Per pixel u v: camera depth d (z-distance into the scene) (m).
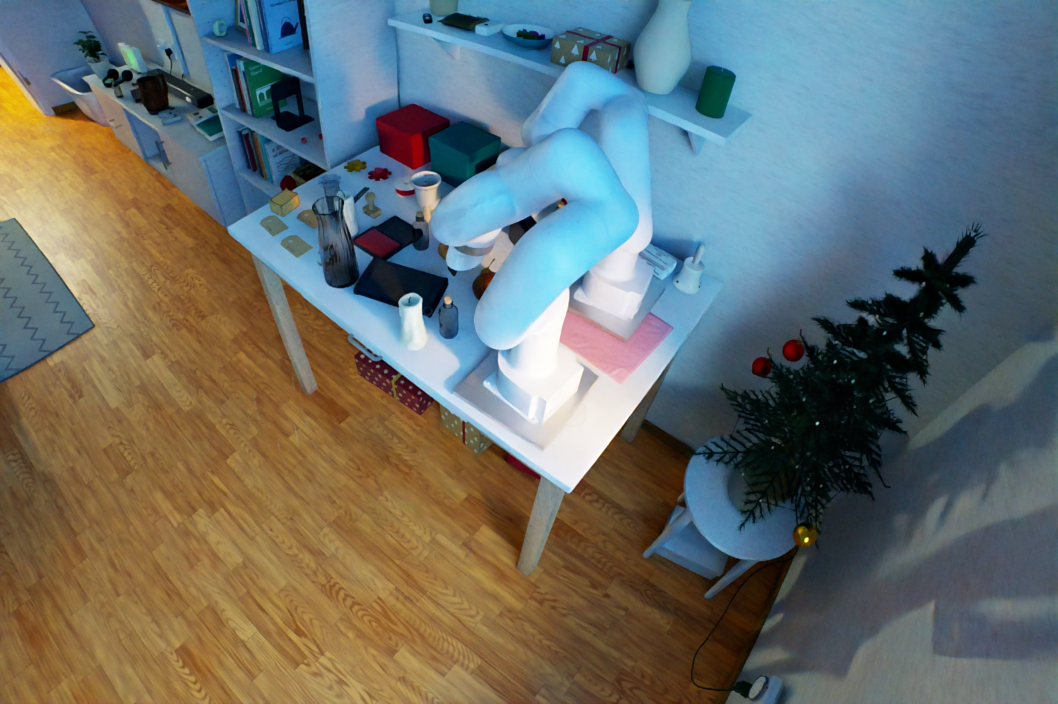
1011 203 0.767
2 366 1.733
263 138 1.835
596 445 0.952
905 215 0.903
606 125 0.784
